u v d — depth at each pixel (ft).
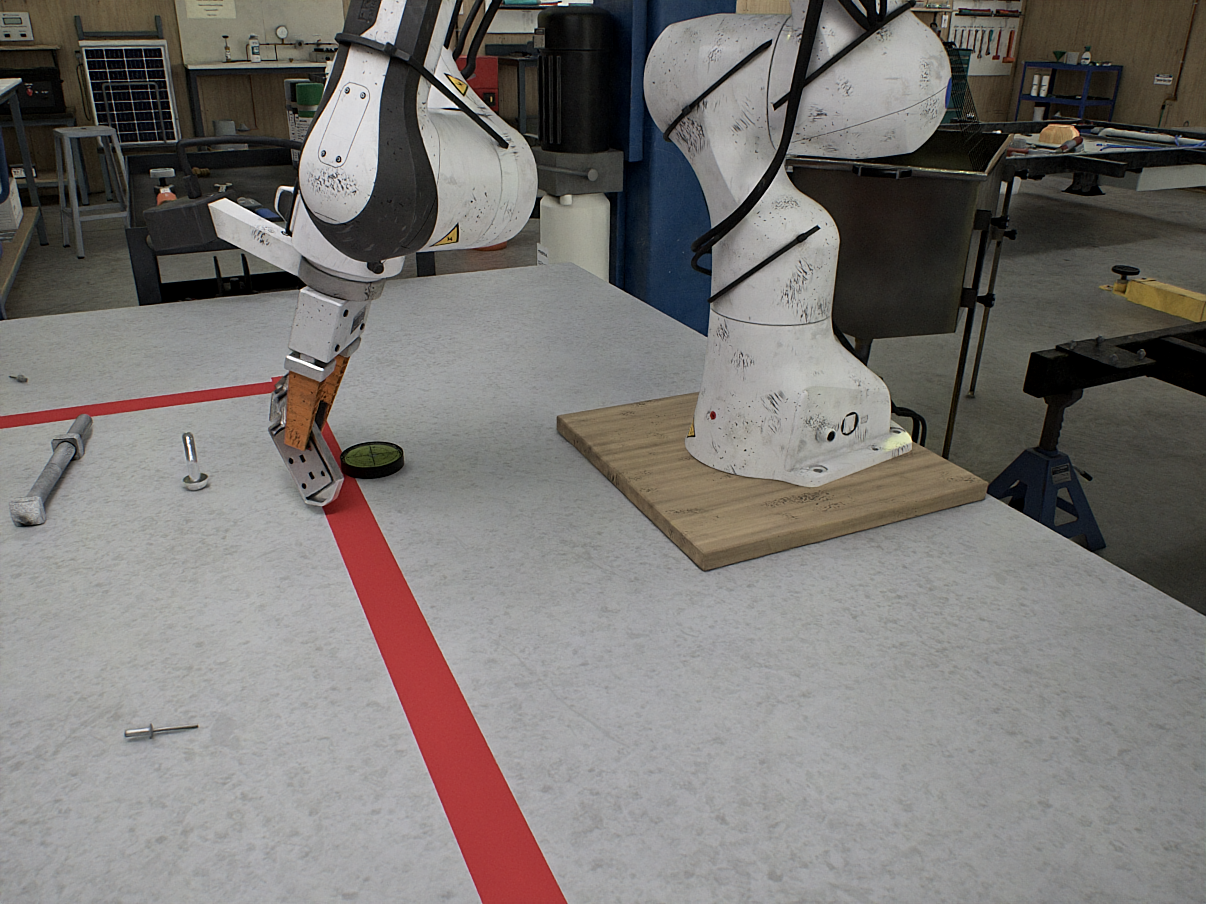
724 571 2.413
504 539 2.551
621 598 2.296
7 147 21.350
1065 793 1.718
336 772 1.753
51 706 1.907
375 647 2.106
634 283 7.317
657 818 1.660
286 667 2.036
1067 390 7.140
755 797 1.708
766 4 28.231
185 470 2.916
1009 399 10.573
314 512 2.677
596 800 1.698
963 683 2.008
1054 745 1.834
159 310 4.506
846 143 2.398
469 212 2.015
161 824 1.631
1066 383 7.102
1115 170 15.943
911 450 2.967
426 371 3.756
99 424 3.238
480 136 2.035
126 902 1.483
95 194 22.304
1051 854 1.590
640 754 1.806
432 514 2.675
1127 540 7.684
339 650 2.094
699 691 1.979
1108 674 2.038
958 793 1.718
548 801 1.694
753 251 2.570
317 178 1.850
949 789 1.727
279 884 1.521
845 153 2.447
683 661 2.072
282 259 2.421
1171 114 28.484
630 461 2.872
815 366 2.715
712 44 2.453
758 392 2.710
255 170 7.564
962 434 9.653
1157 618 2.233
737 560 2.443
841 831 1.636
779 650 2.111
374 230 1.863
